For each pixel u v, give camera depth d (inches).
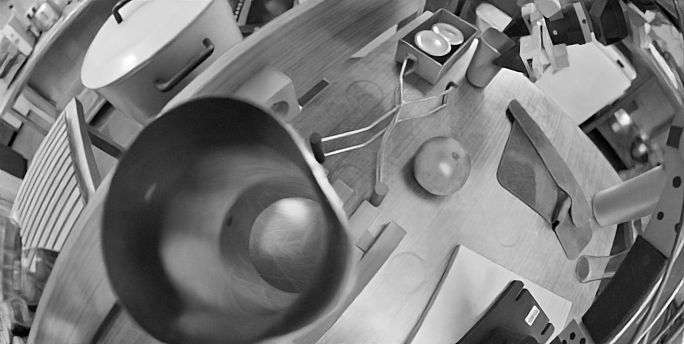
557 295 10.68
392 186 13.53
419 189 13.48
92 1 29.40
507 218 12.91
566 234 12.36
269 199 11.52
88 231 6.51
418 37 15.06
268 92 9.77
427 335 10.41
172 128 4.20
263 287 10.04
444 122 14.92
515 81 16.42
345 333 10.97
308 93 50.69
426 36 15.16
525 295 10.51
